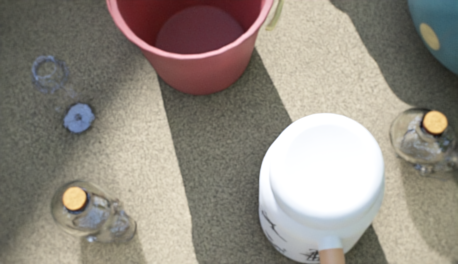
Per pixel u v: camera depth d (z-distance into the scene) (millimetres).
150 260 694
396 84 744
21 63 764
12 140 736
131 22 681
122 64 760
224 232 699
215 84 712
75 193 625
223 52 607
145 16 726
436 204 700
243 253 692
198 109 740
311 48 759
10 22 781
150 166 725
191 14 773
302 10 772
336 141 557
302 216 541
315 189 545
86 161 728
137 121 739
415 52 753
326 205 539
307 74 751
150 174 722
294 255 657
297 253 642
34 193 718
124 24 626
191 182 718
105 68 760
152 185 718
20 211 715
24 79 758
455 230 693
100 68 760
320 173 550
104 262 695
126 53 764
